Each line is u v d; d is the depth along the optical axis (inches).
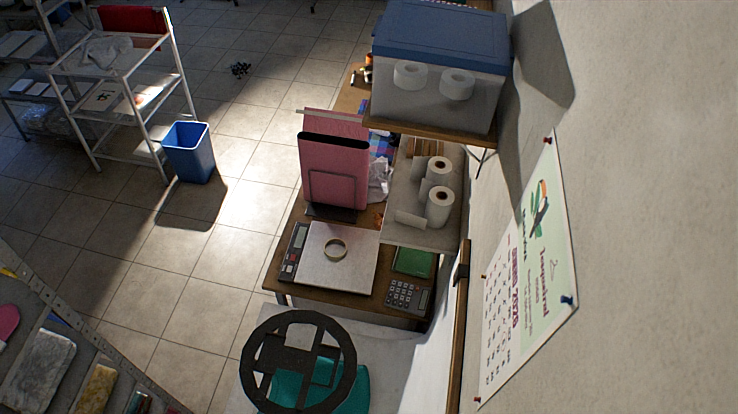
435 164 47.93
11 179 111.00
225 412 50.01
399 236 46.34
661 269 9.13
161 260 97.12
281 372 53.35
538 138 21.97
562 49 19.73
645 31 11.39
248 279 95.37
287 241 65.94
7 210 103.52
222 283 94.30
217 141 124.28
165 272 95.12
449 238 46.45
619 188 12.05
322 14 178.90
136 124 95.56
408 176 52.18
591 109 15.16
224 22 172.38
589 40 16.14
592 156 14.49
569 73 18.26
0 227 99.66
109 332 84.47
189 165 107.04
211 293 92.50
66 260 95.04
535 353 16.53
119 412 47.83
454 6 34.23
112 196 108.87
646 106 11.00
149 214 105.67
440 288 56.22
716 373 6.50
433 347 44.23
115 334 84.33
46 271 92.54
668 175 9.48
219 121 130.20
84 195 108.58
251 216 106.97
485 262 30.30
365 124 34.46
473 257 35.66
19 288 34.66
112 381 49.80
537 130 22.40
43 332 41.25
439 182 48.23
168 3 185.03
